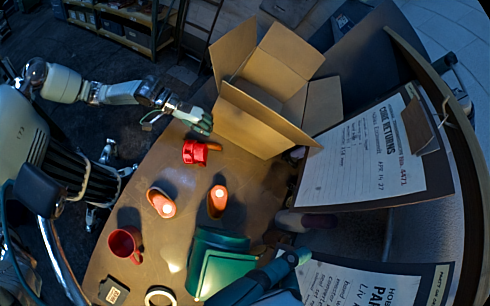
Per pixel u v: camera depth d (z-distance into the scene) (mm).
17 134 127
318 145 344
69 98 304
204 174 539
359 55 464
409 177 134
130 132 1257
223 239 345
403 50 239
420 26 304
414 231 224
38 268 415
